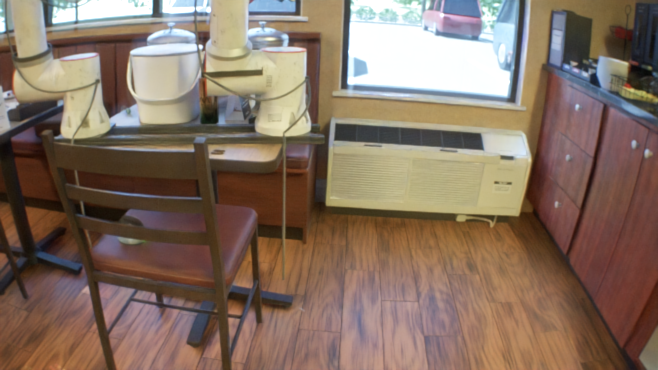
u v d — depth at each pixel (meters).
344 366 1.323
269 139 1.120
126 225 0.944
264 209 1.983
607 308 1.269
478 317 1.531
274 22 2.155
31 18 0.916
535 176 2.217
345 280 1.783
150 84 1.224
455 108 2.207
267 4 6.321
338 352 1.386
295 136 1.109
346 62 2.249
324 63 2.205
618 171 1.329
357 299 1.663
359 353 1.381
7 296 1.467
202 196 0.873
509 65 8.027
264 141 1.120
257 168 1.012
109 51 2.216
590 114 1.575
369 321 1.538
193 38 1.492
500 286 1.710
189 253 1.090
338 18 2.113
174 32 1.456
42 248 1.788
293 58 1.053
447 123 2.241
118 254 1.061
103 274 1.048
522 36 2.074
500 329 1.452
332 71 2.215
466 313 1.559
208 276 1.018
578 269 1.571
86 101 1.052
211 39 1.001
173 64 1.208
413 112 2.243
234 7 0.927
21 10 0.888
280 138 1.120
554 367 1.215
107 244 1.102
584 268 1.518
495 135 2.141
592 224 1.503
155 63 1.199
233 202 1.989
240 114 1.387
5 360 1.137
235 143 1.115
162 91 1.235
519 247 2.002
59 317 1.419
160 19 2.182
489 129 2.192
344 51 2.229
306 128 1.132
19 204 1.604
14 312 1.385
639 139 1.187
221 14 0.935
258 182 1.937
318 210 2.376
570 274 1.744
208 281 1.014
